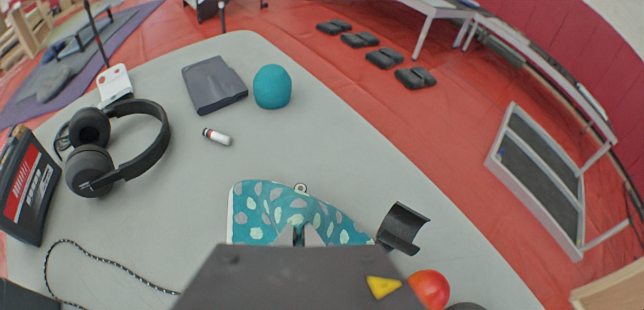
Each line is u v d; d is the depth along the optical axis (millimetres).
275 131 363
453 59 2401
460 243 282
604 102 2065
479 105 1867
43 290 128
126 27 2184
